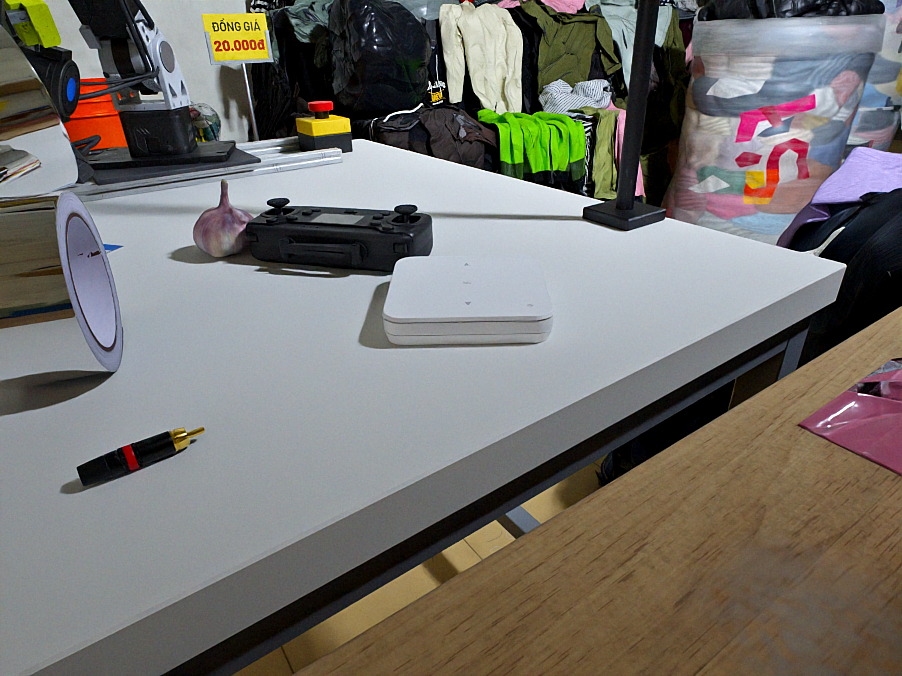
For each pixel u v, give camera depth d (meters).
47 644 0.190
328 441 0.280
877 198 0.893
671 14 3.016
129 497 0.249
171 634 0.209
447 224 0.590
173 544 0.226
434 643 0.198
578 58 2.749
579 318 0.392
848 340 0.377
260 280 0.467
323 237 0.472
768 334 0.425
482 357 0.348
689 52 3.392
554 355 0.348
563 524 0.243
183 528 0.233
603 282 0.446
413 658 0.193
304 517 0.236
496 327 0.355
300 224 0.490
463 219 0.604
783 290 0.424
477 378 0.327
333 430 0.288
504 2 2.725
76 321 0.288
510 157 2.185
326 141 0.932
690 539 0.235
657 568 0.223
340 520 0.237
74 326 0.289
